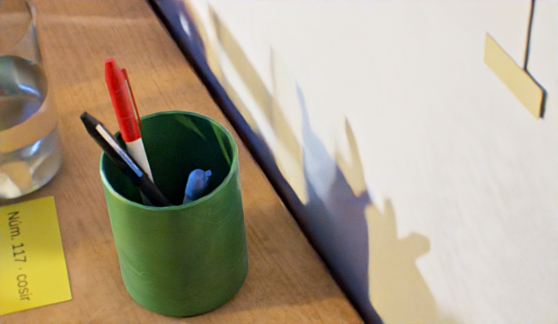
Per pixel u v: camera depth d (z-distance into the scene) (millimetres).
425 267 701
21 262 835
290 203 896
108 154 751
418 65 615
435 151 632
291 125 831
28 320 804
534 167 543
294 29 760
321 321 793
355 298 836
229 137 764
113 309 806
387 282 767
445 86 595
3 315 807
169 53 968
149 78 950
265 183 873
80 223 856
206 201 733
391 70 647
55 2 1015
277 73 819
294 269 821
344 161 761
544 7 489
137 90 942
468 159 600
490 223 603
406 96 641
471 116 581
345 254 823
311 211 857
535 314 593
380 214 736
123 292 815
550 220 546
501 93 546
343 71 710
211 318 798
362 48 672
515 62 522
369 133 707
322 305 801
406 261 725
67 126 920
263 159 919
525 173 552
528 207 561
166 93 938
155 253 756
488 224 606
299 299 805
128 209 736
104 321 800
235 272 795
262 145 909
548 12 488
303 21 741
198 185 710
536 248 568
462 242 642
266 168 920
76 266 831
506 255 599
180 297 784
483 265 628
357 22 666
